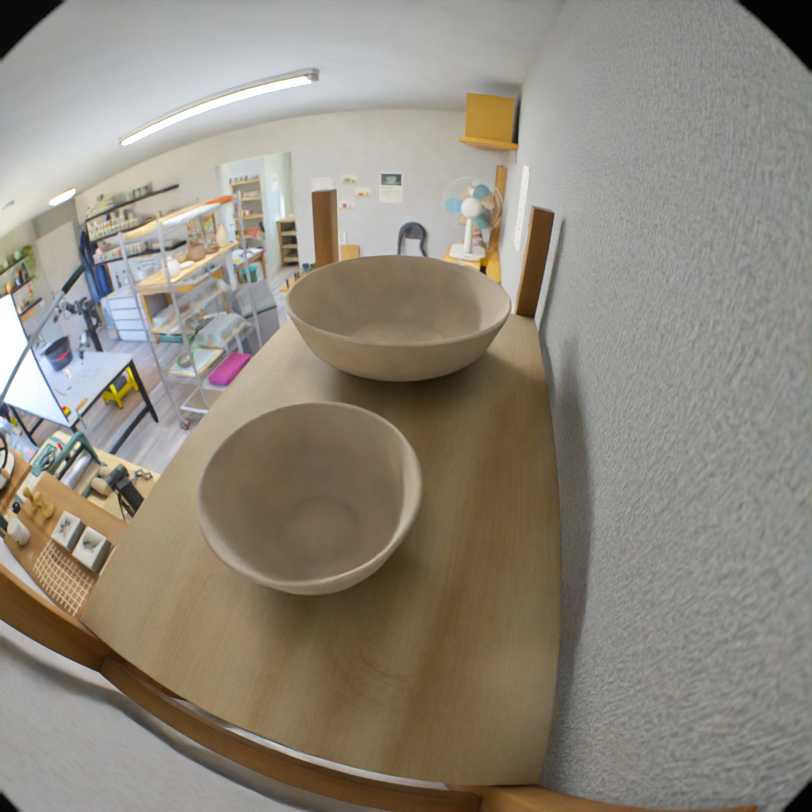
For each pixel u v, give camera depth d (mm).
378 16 405
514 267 1100
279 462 297
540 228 473
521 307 573
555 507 308
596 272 317
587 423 317
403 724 178
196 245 2121
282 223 5336
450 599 248
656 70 107
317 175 2749
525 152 911
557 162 479
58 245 2993
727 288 112
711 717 61
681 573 127
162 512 287
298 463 304
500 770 148
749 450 96
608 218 274
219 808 88
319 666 207
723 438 117
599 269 308
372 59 779
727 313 114
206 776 128
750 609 71
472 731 173
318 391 418
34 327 2937
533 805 88
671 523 149
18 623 103
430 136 2343
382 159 2566
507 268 1349
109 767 64
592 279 330
